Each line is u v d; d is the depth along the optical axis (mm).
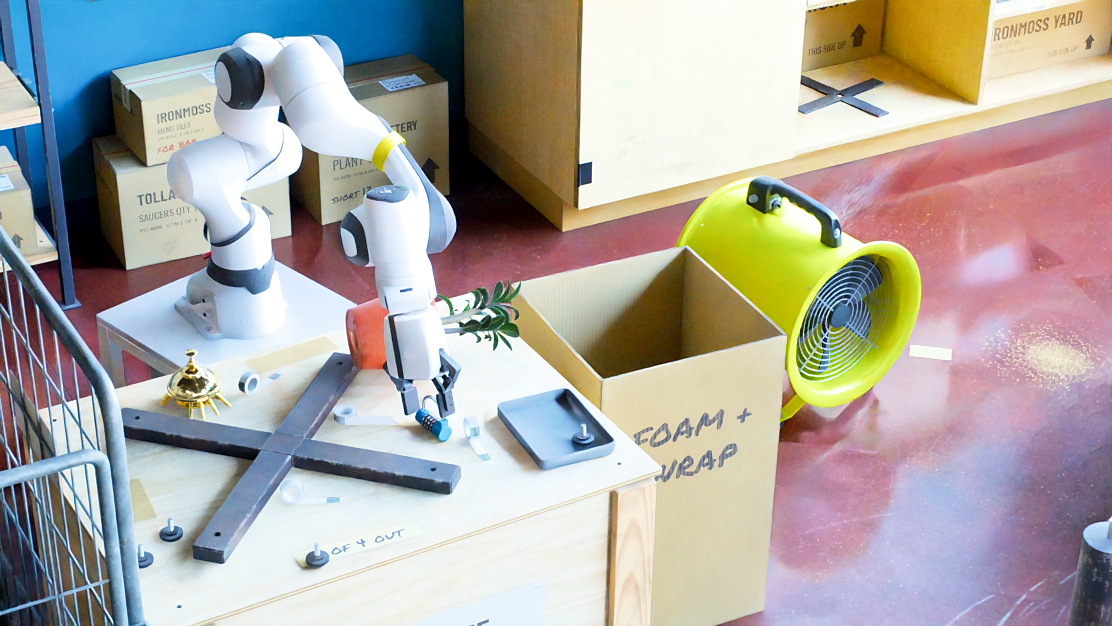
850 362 4385
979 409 4427
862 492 4150
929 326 4730
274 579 2901
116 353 3926
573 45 4791
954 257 5022
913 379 4529
